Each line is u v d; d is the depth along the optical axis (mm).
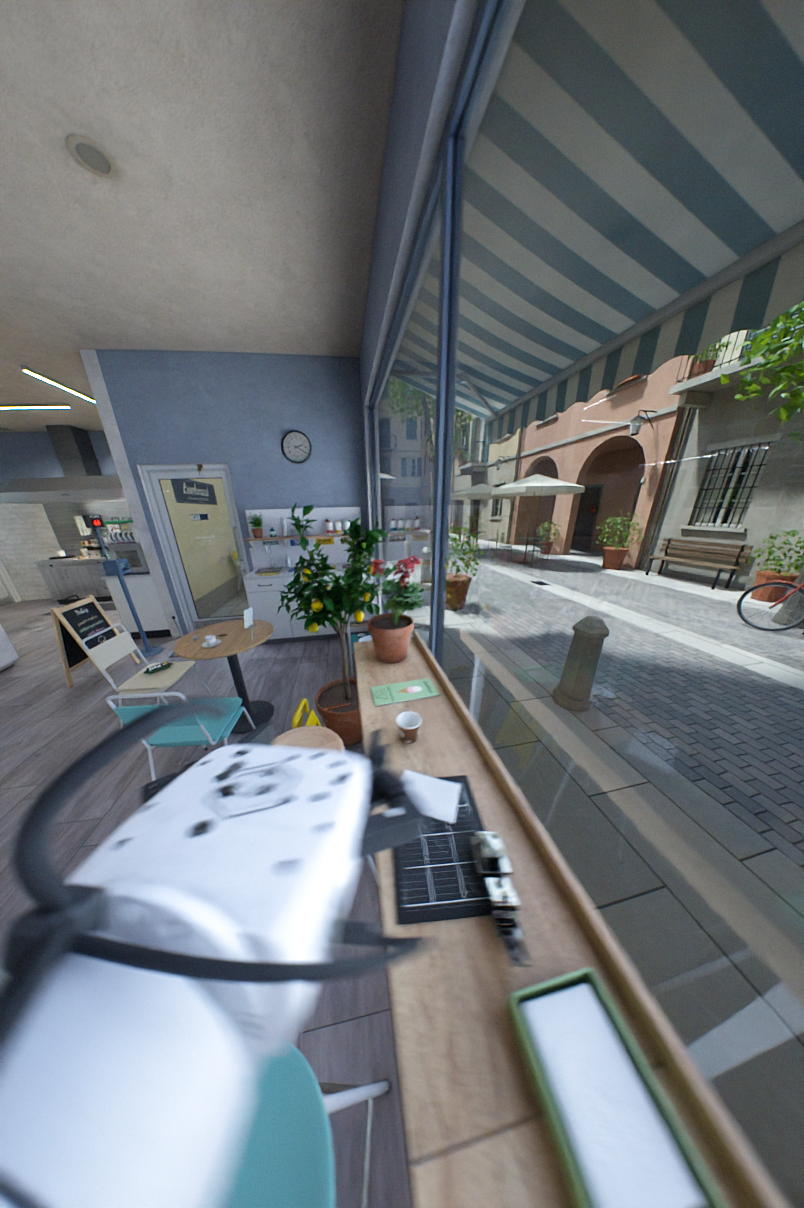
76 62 913
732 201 956
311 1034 841
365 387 2725
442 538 1196
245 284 1981
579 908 385
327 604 1307
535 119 927
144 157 1207
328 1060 796
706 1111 234
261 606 3337
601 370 1846
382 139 1188
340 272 1913
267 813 117
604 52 752
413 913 398
